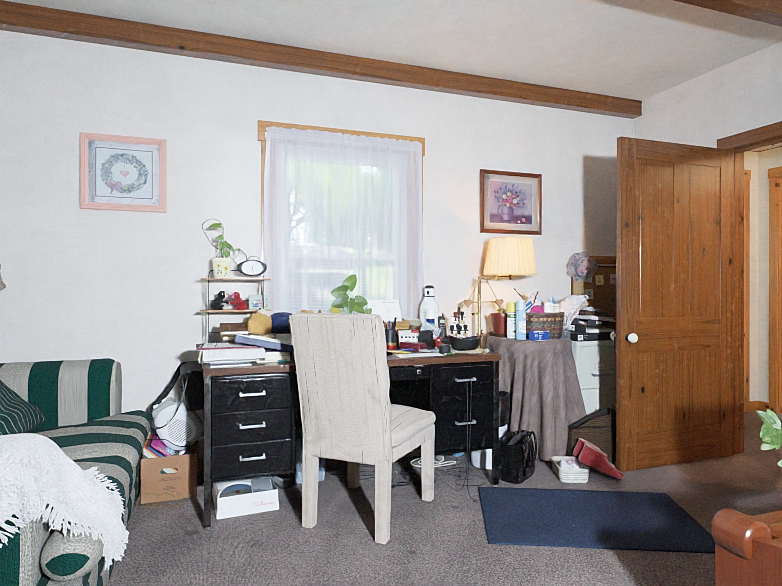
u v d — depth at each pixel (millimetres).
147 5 2742
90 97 2909
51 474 1374
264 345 2534
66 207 2870
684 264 3244
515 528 2377
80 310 2893
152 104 3015
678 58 3371
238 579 1972
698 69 3542
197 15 2841
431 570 2035
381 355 2185
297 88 3298
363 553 2163
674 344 3217
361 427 2269
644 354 3144
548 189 3941
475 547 2214
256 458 2412
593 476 3043
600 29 2991
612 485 2906
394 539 2283
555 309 3455
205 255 3113
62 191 2863
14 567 1306
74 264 2883
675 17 2859
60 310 2861
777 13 2588
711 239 3325
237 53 3089
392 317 3385
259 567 2056
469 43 3163
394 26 2957
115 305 2951
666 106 3912
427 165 3603
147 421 2597
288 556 2139
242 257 3186
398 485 2890
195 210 3094
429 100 3607
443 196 3644
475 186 3730
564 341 3298
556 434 3230
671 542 2247
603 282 4102
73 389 2479
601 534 2322
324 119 3357
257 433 2442
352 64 3327
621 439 3077
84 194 2876
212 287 3127
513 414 3249
